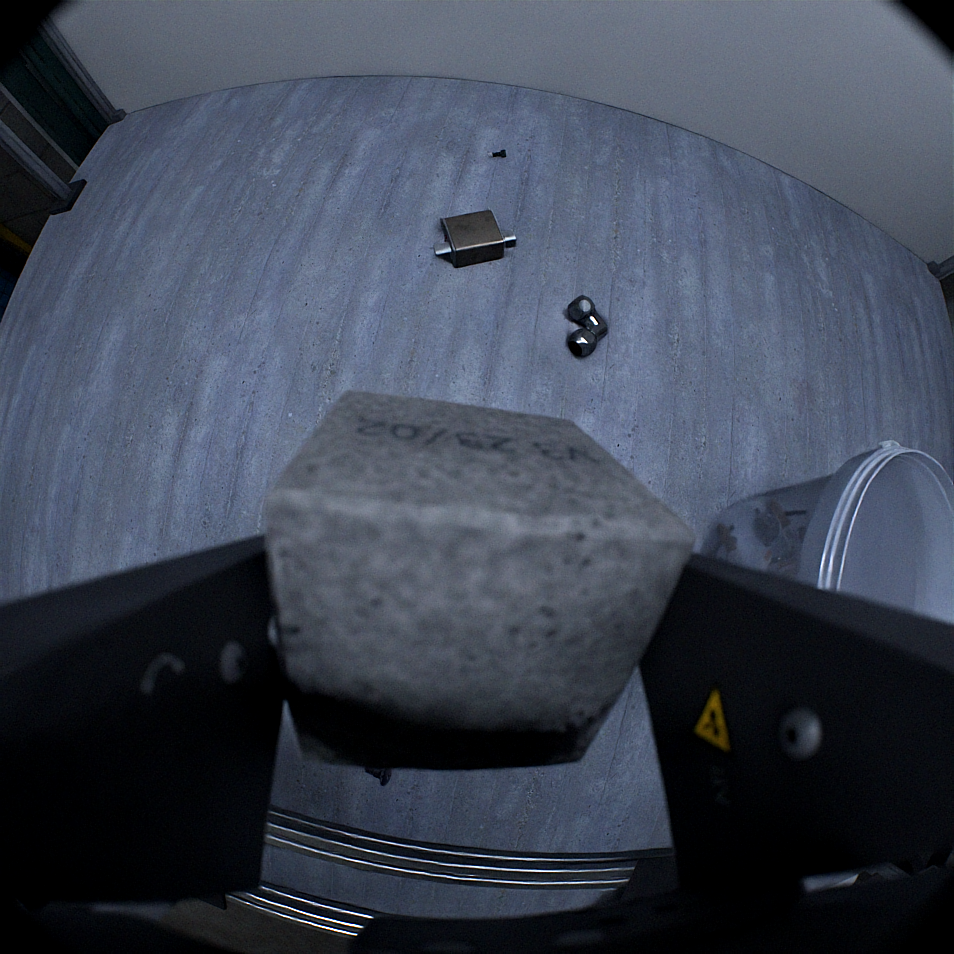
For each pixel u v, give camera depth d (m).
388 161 0.404
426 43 0.369
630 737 0.348
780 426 0.388
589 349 0.366
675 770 0.061
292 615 0.063
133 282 0.377
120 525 0.348
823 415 0.393
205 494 0.357
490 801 0.337
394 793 0.334
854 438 0.393
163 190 0.393
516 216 0.401
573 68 0.383
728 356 0.394
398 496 0.061
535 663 0.074
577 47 0.349
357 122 0.411
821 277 0.417
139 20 0.238
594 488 0.078
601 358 0.386
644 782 0.343
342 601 0.063
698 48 0.300
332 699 0.072
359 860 0.296
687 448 0.380
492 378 0.379
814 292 0.413
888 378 0.407
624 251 0.402
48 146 0.528
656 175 0.418
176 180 0.396
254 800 0.052
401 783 0.335
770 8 0.205
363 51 0.381
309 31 0.338
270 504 0.055
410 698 0.074
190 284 0.379
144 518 0.351
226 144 0.404
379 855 0.297
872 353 0.409
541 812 0.337
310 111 0.413
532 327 0.386
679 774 0.060
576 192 0.408
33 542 0.338
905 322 0.422
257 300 0.379
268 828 0.294
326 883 0.315
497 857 0.318
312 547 0.058
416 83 0.424
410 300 0.385
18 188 0.580
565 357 0.384
